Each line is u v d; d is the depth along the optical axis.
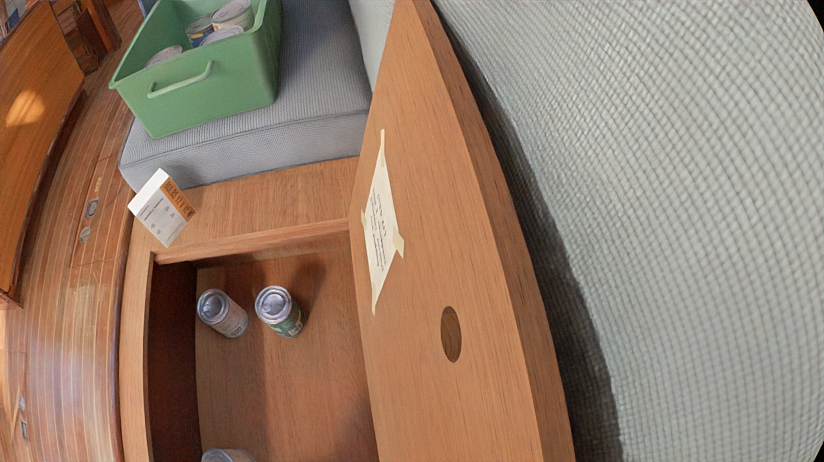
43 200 1.066
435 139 0.229
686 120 0.094
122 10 1.927
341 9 0.713
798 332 0.052
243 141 0.573
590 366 0.160
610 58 0.123
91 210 1.064
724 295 0.086
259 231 0.606
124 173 0.562
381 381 0.402
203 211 0.629
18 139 0.827
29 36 0.739
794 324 0.055
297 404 0.740
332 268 0.880
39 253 0.972
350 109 0.576
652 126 0.110
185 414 0.666
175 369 0.680
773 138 0.061
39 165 0.992
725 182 0.083
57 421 0.691
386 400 0.382
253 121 0.567
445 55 0.226
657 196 0.113
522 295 0.154
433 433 0.242
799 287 0.054
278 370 0.774
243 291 0.858
